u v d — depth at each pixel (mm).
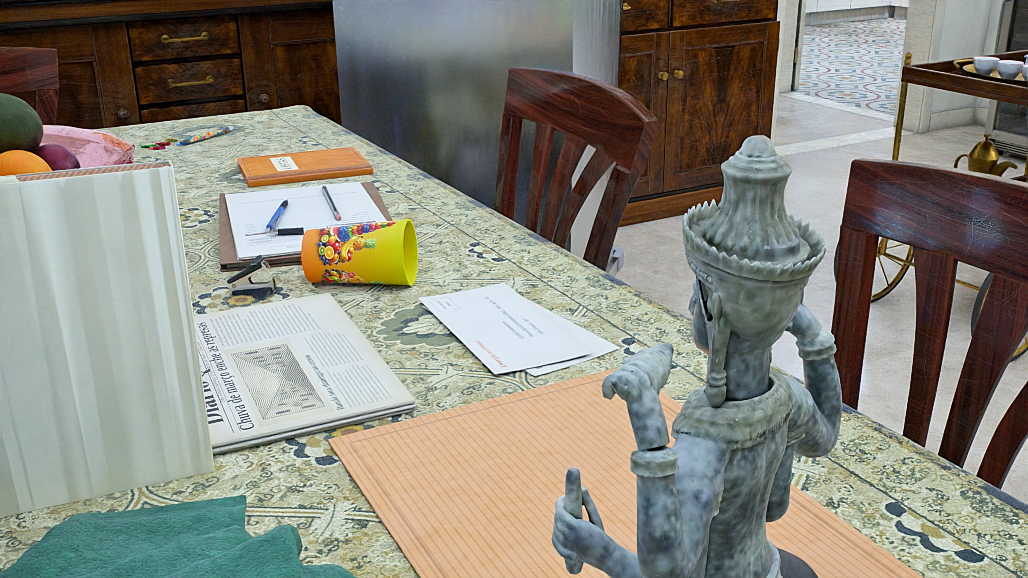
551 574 721
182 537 765
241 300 1208
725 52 3846
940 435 2400
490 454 872
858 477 840
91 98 2830
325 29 3082
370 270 1213
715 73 3855
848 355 1257
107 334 784
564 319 1140
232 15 2939
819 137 5133
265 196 1544
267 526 785
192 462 848
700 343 354
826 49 7715
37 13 2672
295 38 3046
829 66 7030
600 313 1160
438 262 1321
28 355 766
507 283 1250
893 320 3021
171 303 796
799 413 385
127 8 2774
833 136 5150
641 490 319
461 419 929
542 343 1079
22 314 754
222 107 3008
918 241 1200
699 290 342
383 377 990
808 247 342
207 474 854
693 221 353
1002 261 1113
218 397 955
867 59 7282
